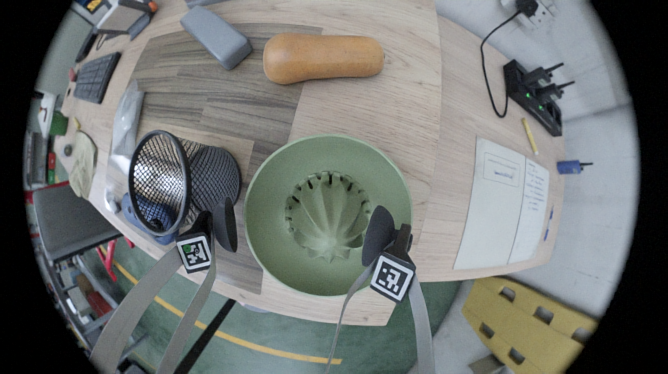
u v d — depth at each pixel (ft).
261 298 0.632
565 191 1.259
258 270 0.635
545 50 0.720
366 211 0.615
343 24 0.691
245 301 0.627
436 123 0.694
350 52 0.532
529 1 0.370
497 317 1.654
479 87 1.109
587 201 0.784
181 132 0.636
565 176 1.292
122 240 2.705
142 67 0.627
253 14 0.673
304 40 0.499
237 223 0.638
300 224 0.386
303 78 0.584
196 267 0.260
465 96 1.095
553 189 1.152
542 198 1.064
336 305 0.647
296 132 0.664
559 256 1.075
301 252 0.563
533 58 0.931
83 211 0.709
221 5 0.667
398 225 0.522
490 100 1.112
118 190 0.597
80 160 0.523
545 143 1.158
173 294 2.769
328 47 0.516
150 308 2.654
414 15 0.716
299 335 2.910
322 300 0.645
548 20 0.387
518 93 0.980
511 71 1.006
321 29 0.682
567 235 1.044
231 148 0.647
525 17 0.551
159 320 2.652
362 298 0.653
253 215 0.490
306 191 0.538
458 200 1.061
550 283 1.040
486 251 1.033
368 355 2.953
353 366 2.920
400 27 0.706
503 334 1.312
